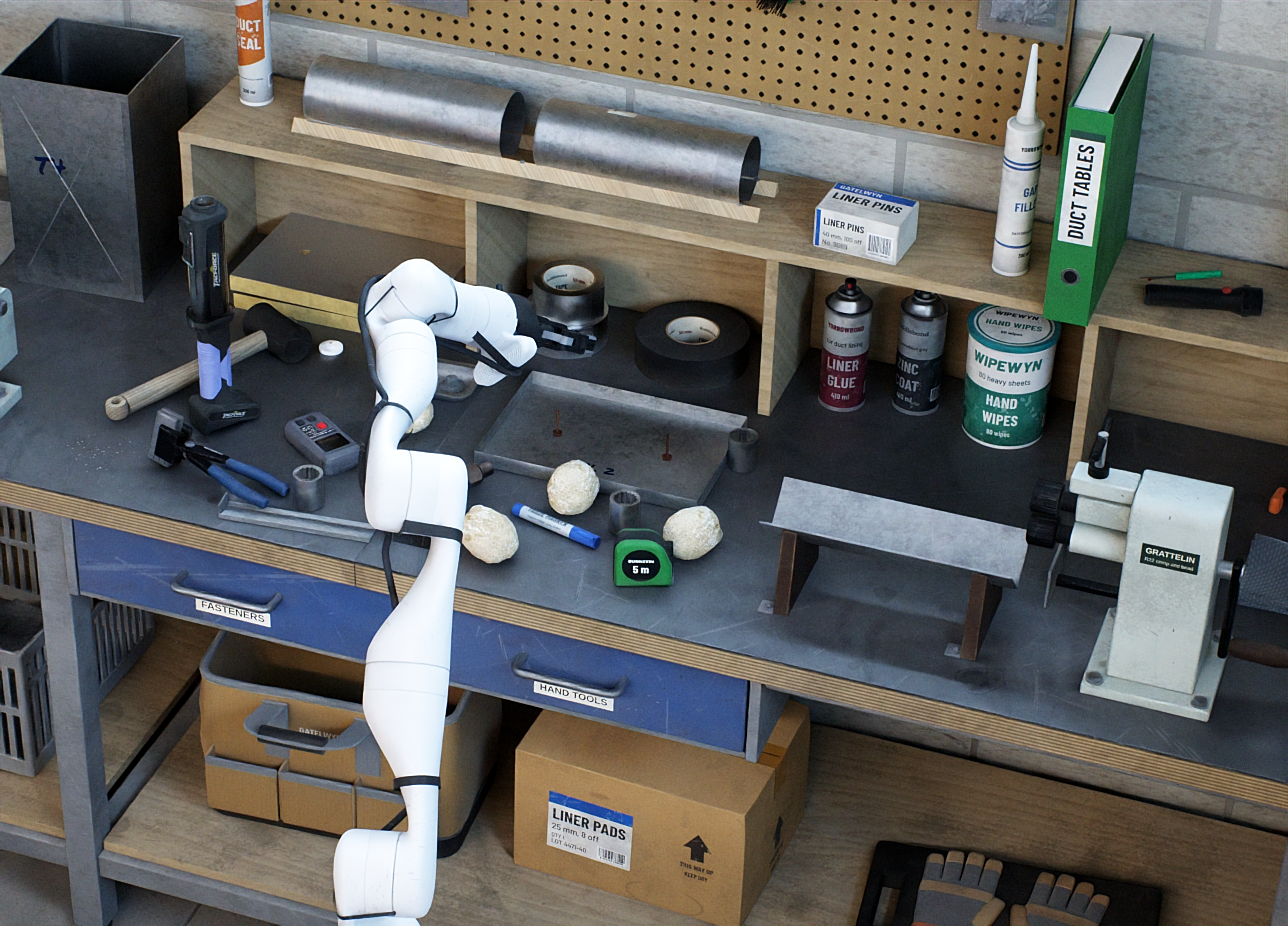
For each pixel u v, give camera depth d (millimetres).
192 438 4101
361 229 4492
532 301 4333
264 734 4176
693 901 4291
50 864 4630
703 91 4221
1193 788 3667
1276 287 3991
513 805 4504
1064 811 4529
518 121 4254
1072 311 3887
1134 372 4182
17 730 4601
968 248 4055
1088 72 3825
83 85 4461
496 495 4008
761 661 3735
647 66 4210
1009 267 3987
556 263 4326
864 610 3818
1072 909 4279
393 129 4218
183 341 4309
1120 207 3960
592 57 4232
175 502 3974
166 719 4931
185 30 4465
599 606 3809
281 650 4562
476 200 4159
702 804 4189
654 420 4170
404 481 3279
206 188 4362
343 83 4222
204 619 4060
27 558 4991
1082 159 3767
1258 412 4149
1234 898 4378
